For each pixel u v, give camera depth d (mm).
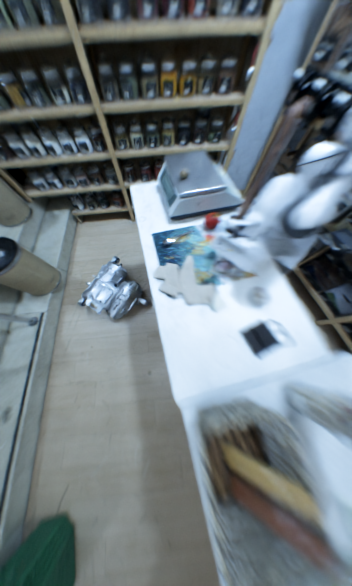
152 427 1018
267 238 830
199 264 583
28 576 585
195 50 919
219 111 1194
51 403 1079
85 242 1688
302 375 427
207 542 798
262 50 787
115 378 1142
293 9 831
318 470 344
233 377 429
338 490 329
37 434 993
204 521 833
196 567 760
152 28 709
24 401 938
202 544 795
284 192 361
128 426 1021
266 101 1183
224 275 562
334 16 707
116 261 1396
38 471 927
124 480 910
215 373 434
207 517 317
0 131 1154
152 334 1273
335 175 270
